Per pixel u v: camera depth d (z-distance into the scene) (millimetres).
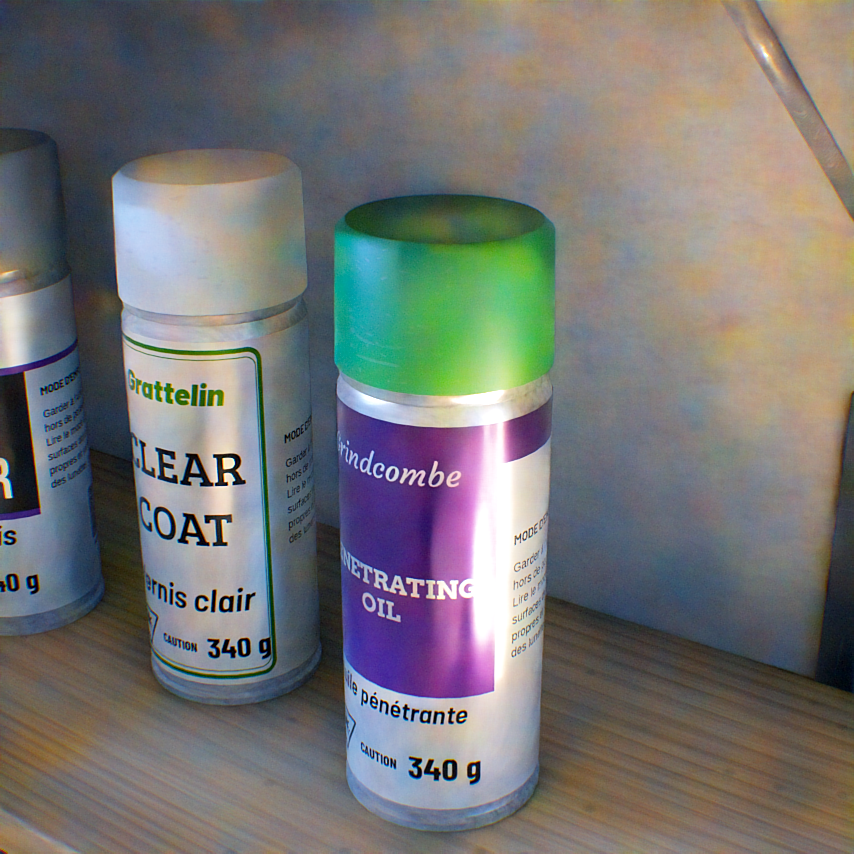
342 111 577
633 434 548
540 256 392
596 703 519
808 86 463
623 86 502
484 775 446
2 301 511
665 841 445
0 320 514
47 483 546
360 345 398
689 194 501
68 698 521
